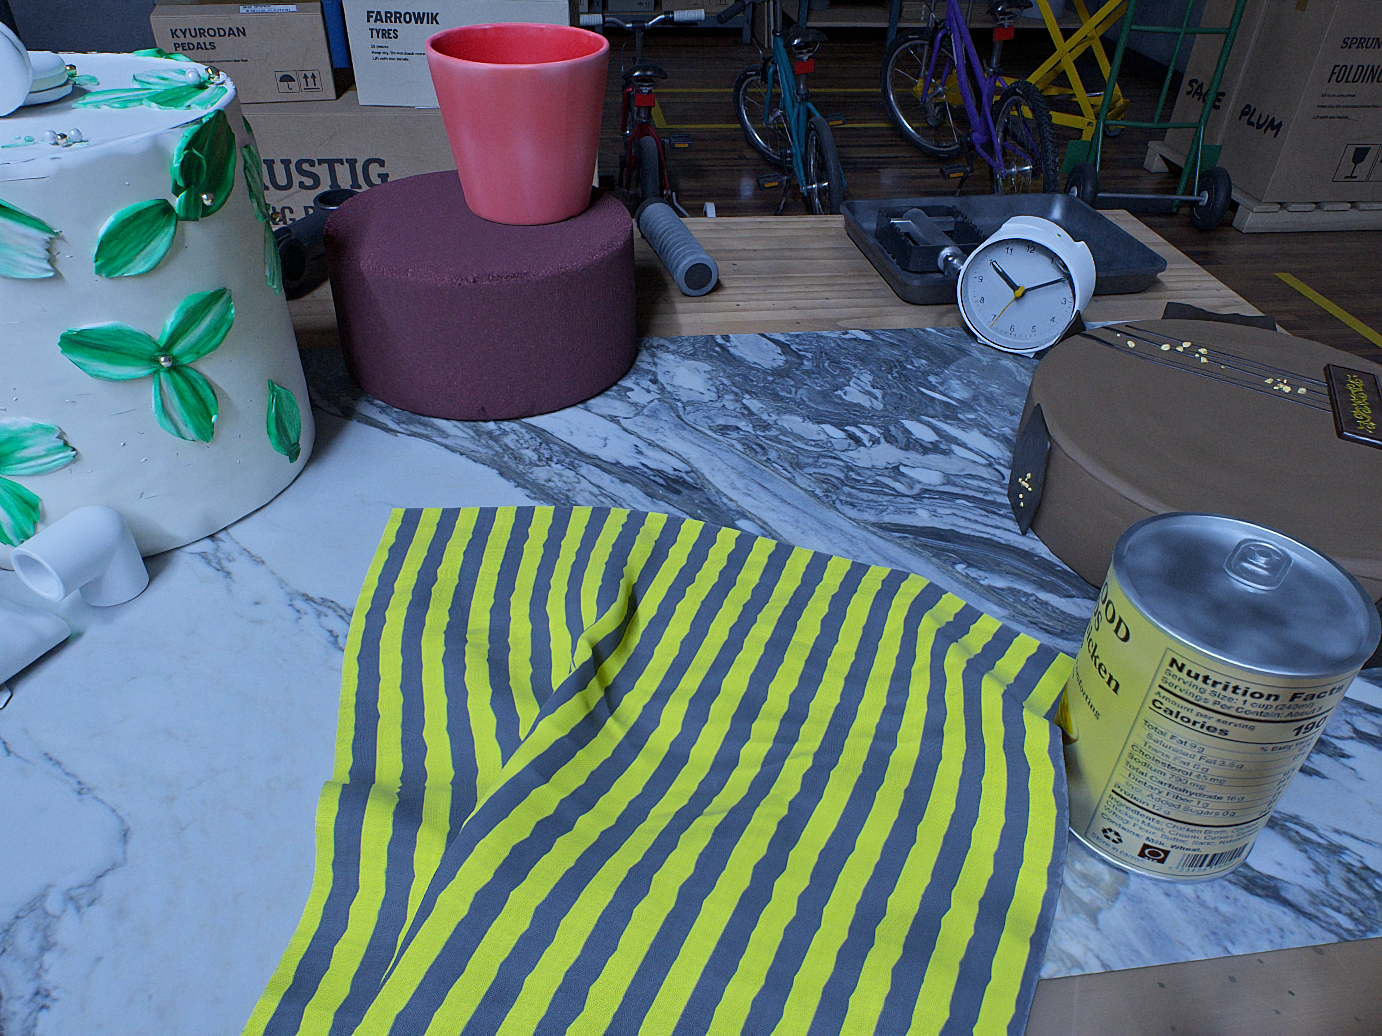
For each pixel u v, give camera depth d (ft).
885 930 1.124
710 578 1.611
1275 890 1.196
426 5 6.131
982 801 1.261
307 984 1.060
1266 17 10.552
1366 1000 1.093
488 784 1.272
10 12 11.247
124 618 1.500
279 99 6.456
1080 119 12.586
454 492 1.784
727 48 17.115
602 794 1.242
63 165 1.275
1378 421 1.678
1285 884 1.203
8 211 1.258
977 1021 1.042
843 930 1.131
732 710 1.370
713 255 2.689
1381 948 1.143
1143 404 1.719
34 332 1.353
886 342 2.310
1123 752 1.133
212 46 6.176
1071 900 1.176
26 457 1.439
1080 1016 1.069
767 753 1.326
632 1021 1.033
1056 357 1.849
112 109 1.465
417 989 1.014
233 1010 1.041
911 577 1.610
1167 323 1.982
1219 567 1.132
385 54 6.290
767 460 1.900
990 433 2.006
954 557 1.684
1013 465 1.804
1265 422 1.684
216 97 1.521
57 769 1.277
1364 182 10.754
